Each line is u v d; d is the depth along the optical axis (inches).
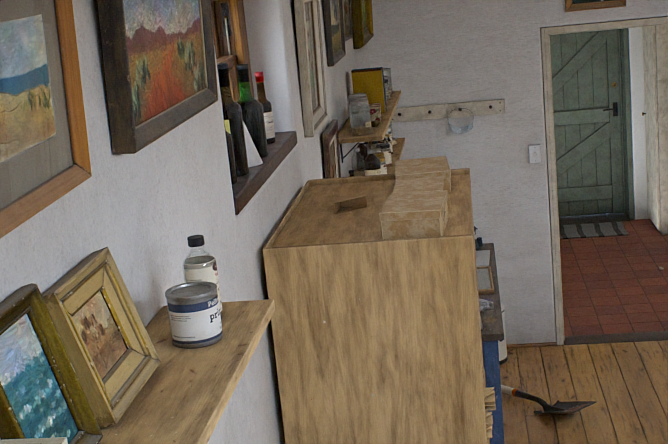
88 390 60.32
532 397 245.63
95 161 70.47
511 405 247.92
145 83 78.56
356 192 145.05
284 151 138.95
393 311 118.02
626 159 393.69
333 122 182.76
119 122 73.00
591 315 301.15
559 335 280.88
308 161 160.37
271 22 146.28
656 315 296.04
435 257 115.93
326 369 120.66
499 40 264.24
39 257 60.57
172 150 88.61
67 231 64.94
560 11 260.74
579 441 226.88
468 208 129.89
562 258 356.97
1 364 52.59
